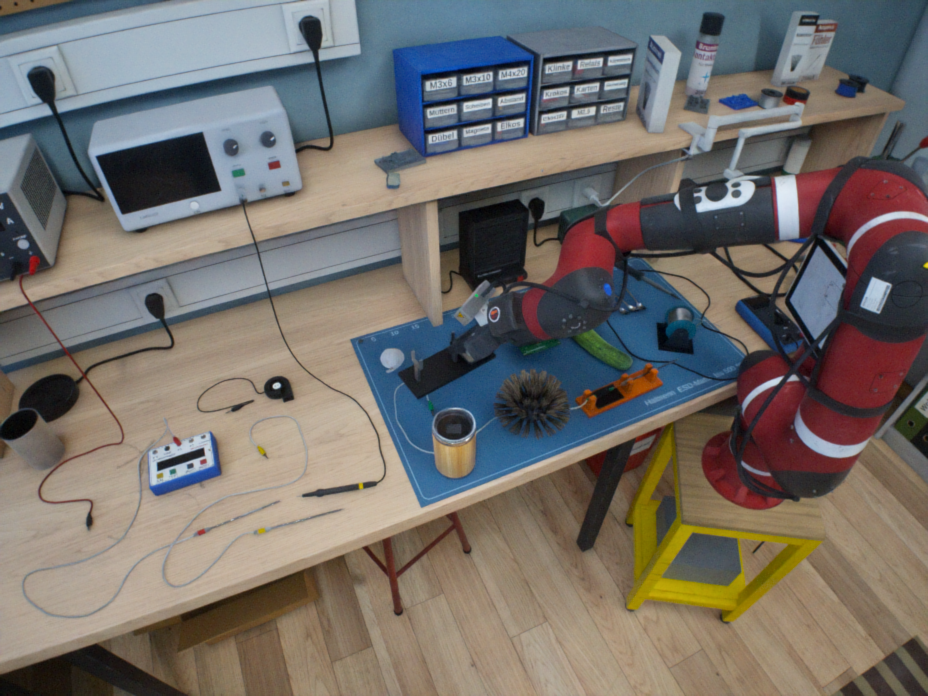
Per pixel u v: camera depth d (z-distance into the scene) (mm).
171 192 852
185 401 1107
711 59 1240
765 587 1304
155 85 881
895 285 551
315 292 1350
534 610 1550
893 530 1699
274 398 1108
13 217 732
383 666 1440
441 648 1476
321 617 1530
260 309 1306
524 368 1174
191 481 959
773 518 1132
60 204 904
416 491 968
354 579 1610
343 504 950
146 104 940
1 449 1000
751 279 1400
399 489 973
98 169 781
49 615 794
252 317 1286
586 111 1138
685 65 1375
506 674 1429
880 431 1934
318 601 1562
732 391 1157
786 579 1599
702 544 1427
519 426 1024
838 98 1361
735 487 1170
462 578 1617
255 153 870
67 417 1072
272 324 1269
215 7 841
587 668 1438
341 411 1093
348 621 1524
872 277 566
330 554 908
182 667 1417
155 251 846
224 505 944
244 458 1013
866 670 1399
